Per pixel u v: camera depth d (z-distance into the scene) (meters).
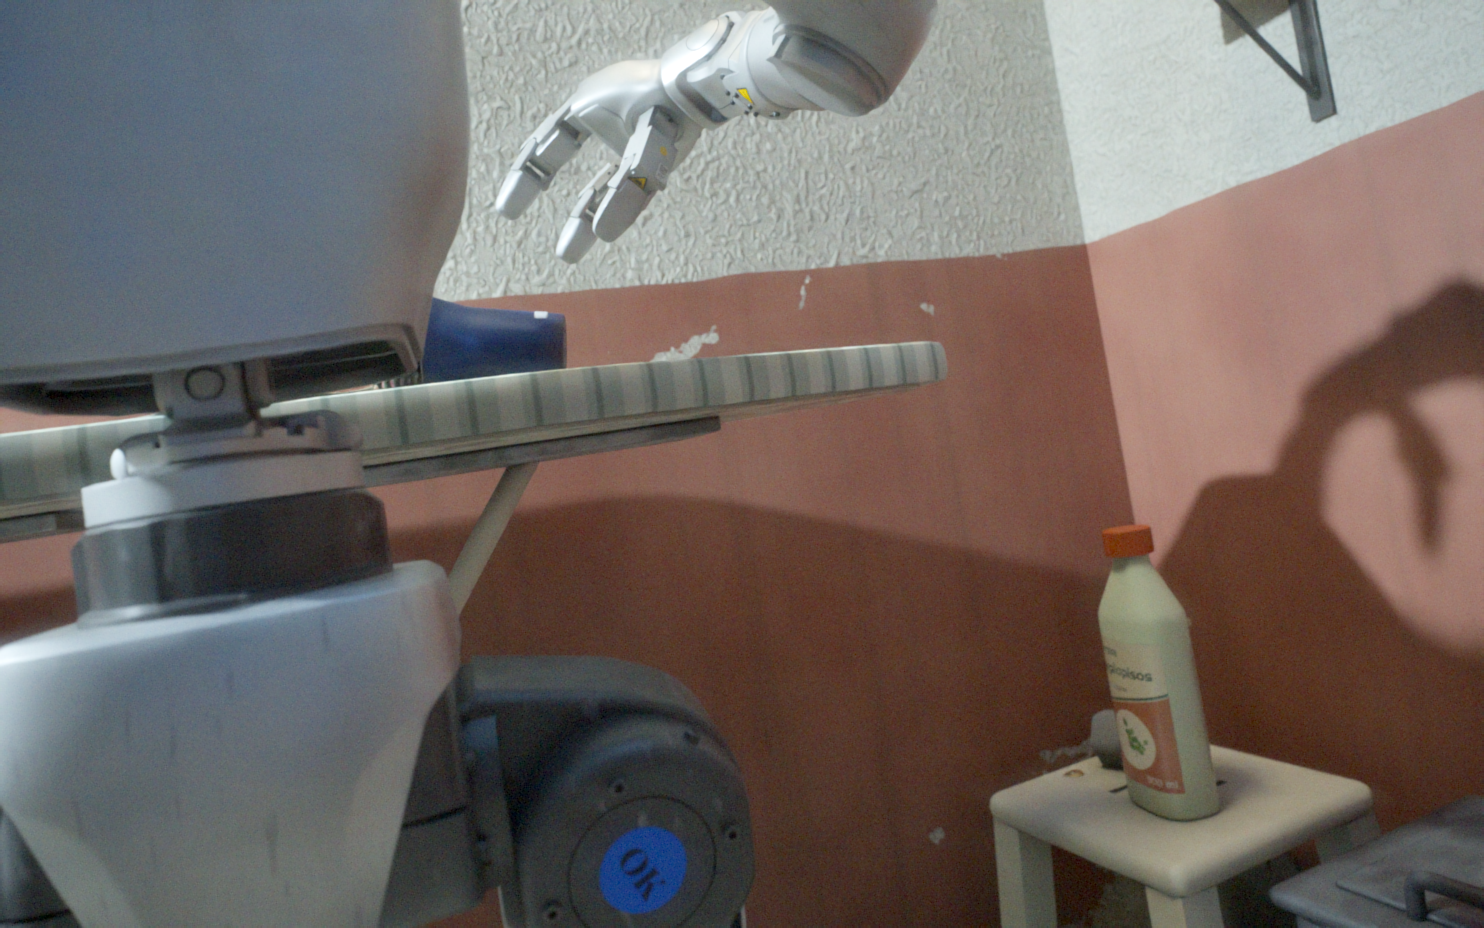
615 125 0.690
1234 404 1.056
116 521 0.304
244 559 0.302
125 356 0.285
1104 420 1.221
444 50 0.322
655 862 0.335
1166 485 1.164
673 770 0.335
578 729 0.349
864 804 1.060
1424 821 0.787
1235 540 1.079
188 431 0.315
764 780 1.024
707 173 1.070
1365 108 0.878
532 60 1.015
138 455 0.316
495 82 0.999
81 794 0.273
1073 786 1.016
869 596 1.087
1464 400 0.831
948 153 1.181
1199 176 1.061
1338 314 0.929
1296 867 1.060
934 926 1.074
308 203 0.300
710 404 0.684
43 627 0.821
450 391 0.587
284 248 0.297
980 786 1.111
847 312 1.112
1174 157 1.089
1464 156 0.805
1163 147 1.102
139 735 0.278
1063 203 1.234
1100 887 1.152
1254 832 0.854
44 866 0.273
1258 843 0.847
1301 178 0.946
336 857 0.290
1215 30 1.017
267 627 0.293
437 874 0.311
